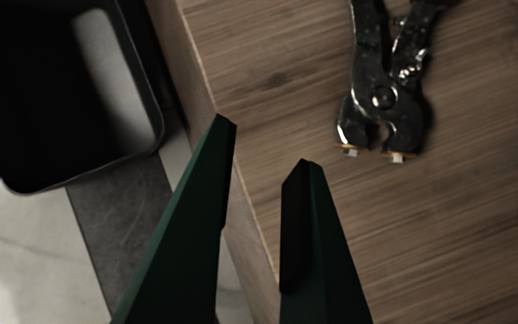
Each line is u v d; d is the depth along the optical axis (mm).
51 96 1172
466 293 466
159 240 110
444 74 471
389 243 463
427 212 466
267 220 457
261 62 460
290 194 151
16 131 1044
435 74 470
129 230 1178
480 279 467
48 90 1172
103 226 1175
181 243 110
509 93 474
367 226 462
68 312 1165
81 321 1166
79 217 1172
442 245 466
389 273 462
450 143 469
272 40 461
